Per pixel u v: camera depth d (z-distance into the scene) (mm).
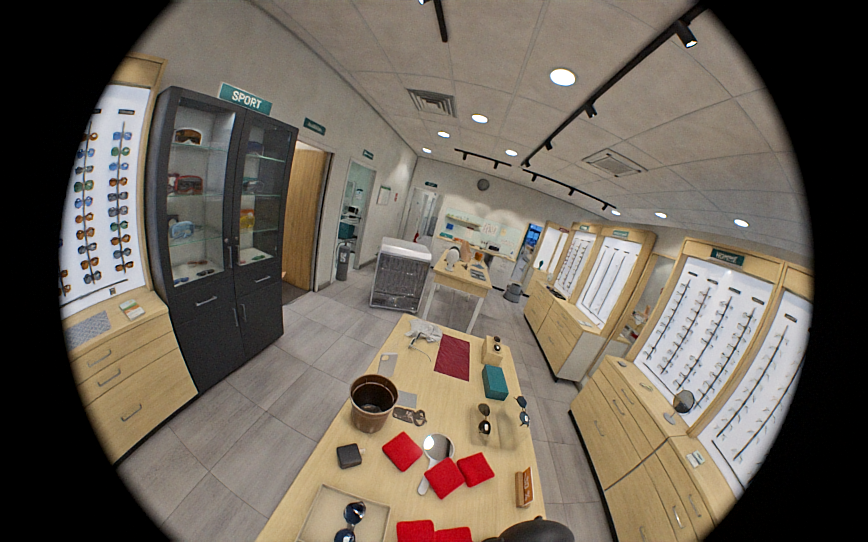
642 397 1104
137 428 374
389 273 2882
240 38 682
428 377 930
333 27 1000
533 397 2078
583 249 3252
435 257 5538
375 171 3592
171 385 695
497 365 1103
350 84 1992
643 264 1841
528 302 4122
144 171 499
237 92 721
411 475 499
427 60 1369
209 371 1011
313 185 2411
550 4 551
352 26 1000
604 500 912
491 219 5601
